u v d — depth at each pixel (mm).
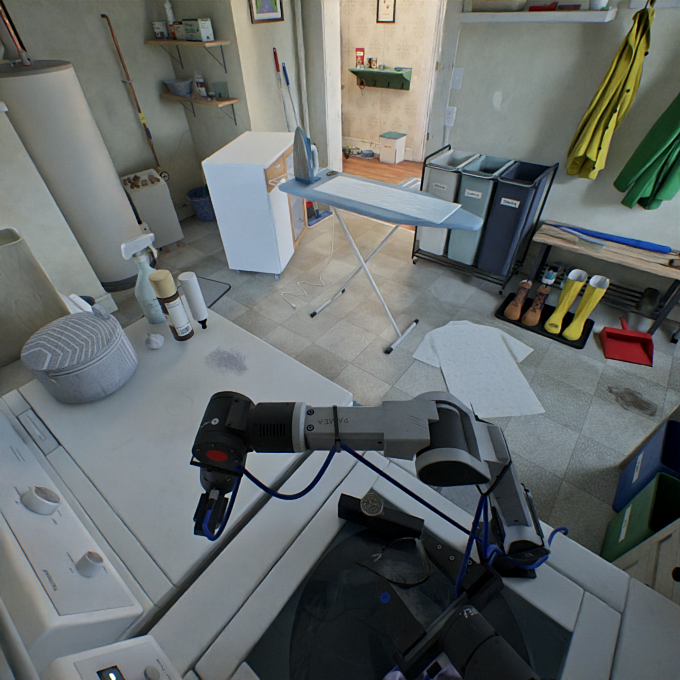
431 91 4406
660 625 585
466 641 376
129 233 2774
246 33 2661
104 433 877
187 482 781
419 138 4724
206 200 3625
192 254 3300
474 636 377
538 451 1800
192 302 1058
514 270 2868
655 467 1346
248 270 2924
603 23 1932
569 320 2486
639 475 1456
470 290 2776
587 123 2075
